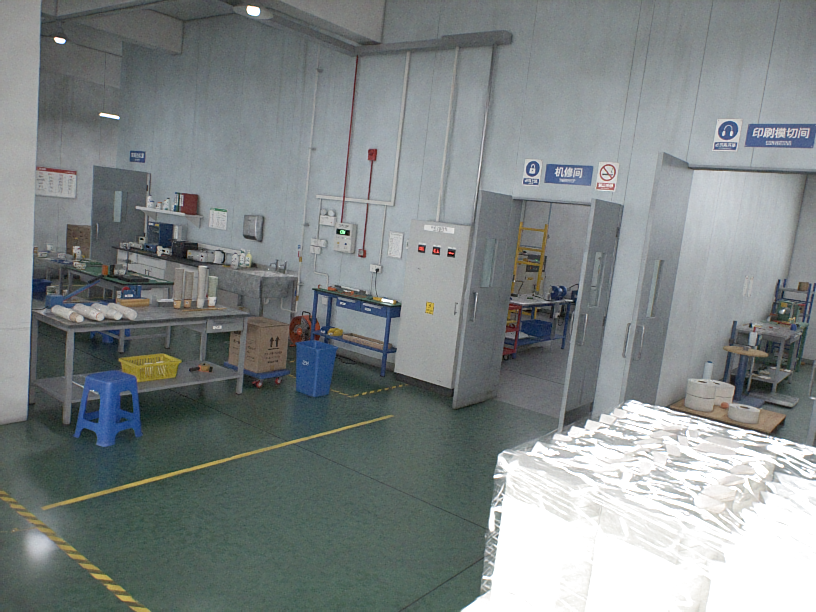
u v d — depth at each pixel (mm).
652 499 1527
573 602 1626
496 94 7000
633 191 6145
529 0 6726
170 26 10237
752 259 9634
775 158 5422
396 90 7828
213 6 9412
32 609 2921
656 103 5989
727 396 7602
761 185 9266
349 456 5119
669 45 5902
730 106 5615
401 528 4044
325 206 8626
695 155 5800
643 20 6034
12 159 4730
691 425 2192
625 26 6136
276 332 6770
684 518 1440
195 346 8170
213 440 5137
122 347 7445
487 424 6329
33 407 5424
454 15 7289
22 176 4799
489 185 7093
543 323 10861
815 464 5109
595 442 1900
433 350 7224
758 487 2011
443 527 4119
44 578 3153
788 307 10995
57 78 14725
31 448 4616
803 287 11267
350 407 6380
